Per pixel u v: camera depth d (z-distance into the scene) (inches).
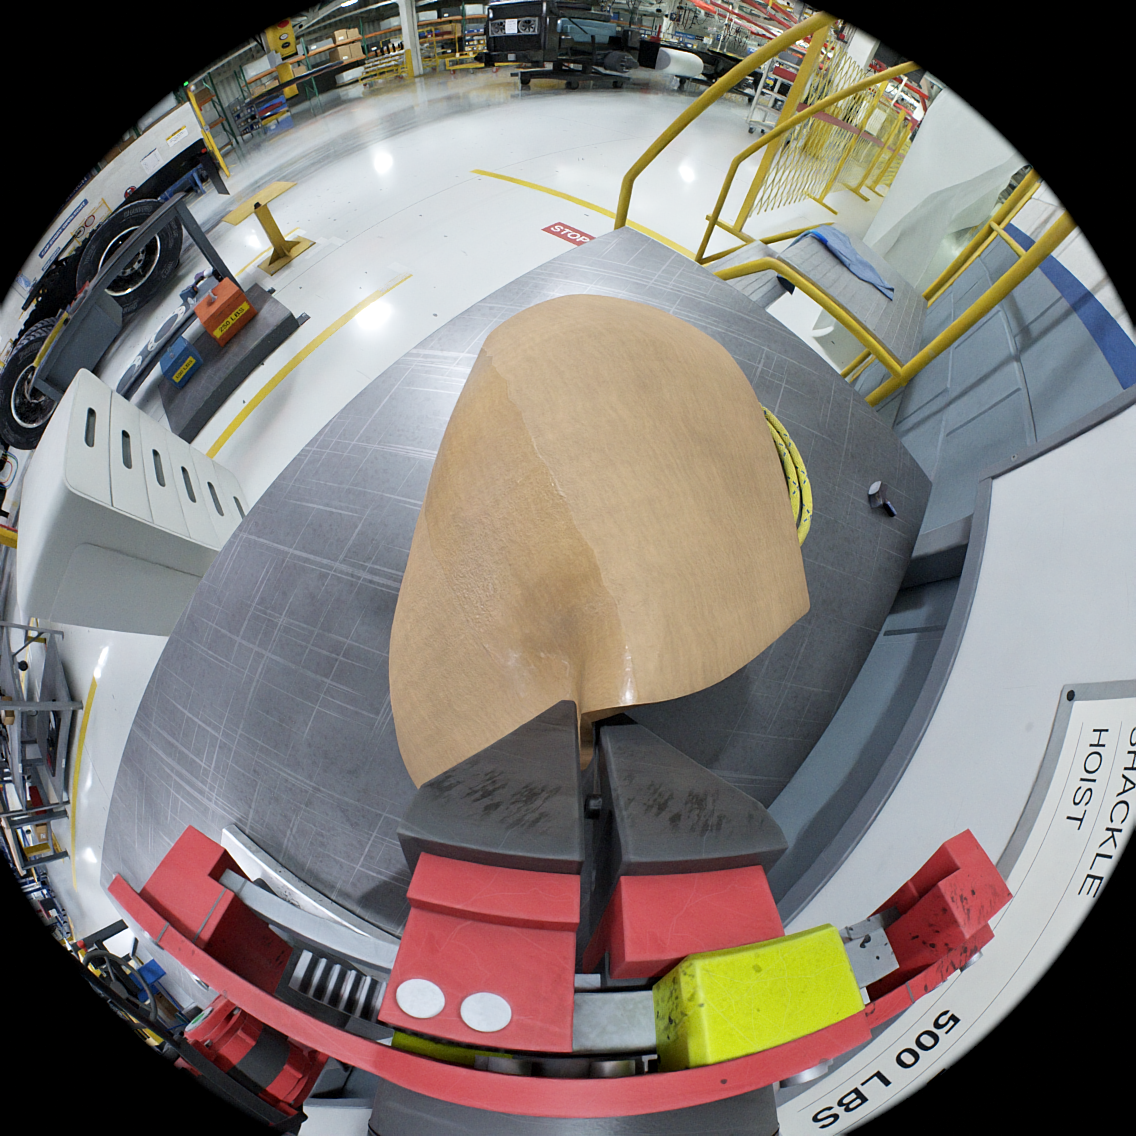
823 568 9.58
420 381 9.95
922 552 11.17
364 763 8.20
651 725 8.71
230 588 8.70
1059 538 3.71
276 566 8.89
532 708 4.67
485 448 4.90
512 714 4.81
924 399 20.79
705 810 2.13
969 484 11.51
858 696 12.12
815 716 8.87
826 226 22.68
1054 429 5.57
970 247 12.08
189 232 30.80
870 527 9.91
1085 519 2.76
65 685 31.59
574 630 4.29
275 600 8.74
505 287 10.75
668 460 4.87
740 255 32.64
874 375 40.38
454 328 10.34
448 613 5.07
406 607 5.63
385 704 8.49
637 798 2.29
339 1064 4.66
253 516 9.08
